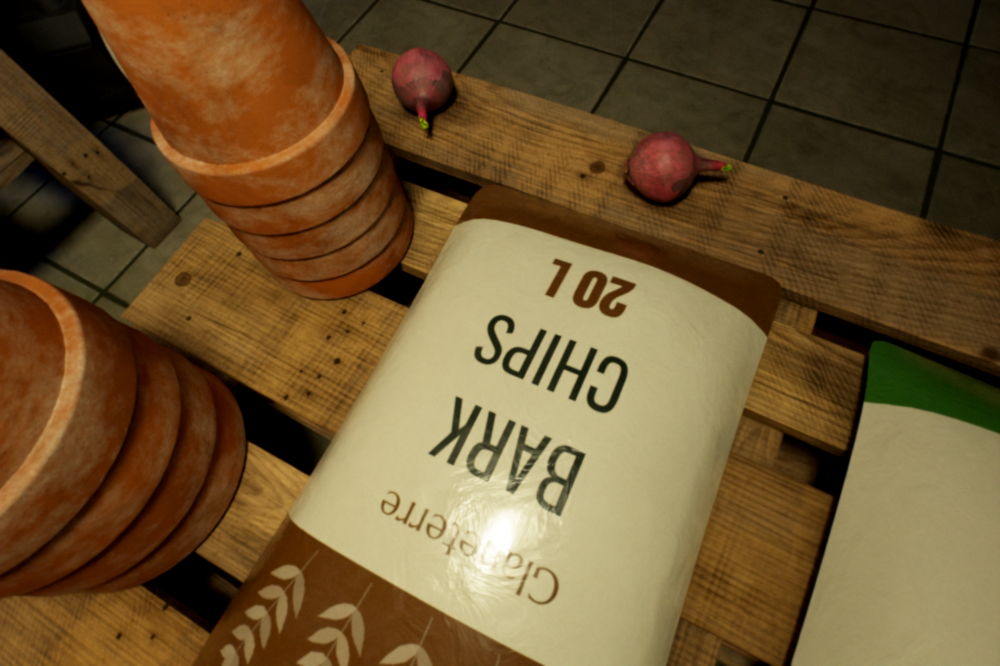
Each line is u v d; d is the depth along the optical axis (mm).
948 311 504
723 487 449
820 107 1005
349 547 360
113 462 339
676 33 1122
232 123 357
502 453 369
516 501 356
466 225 526
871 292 518
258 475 480
